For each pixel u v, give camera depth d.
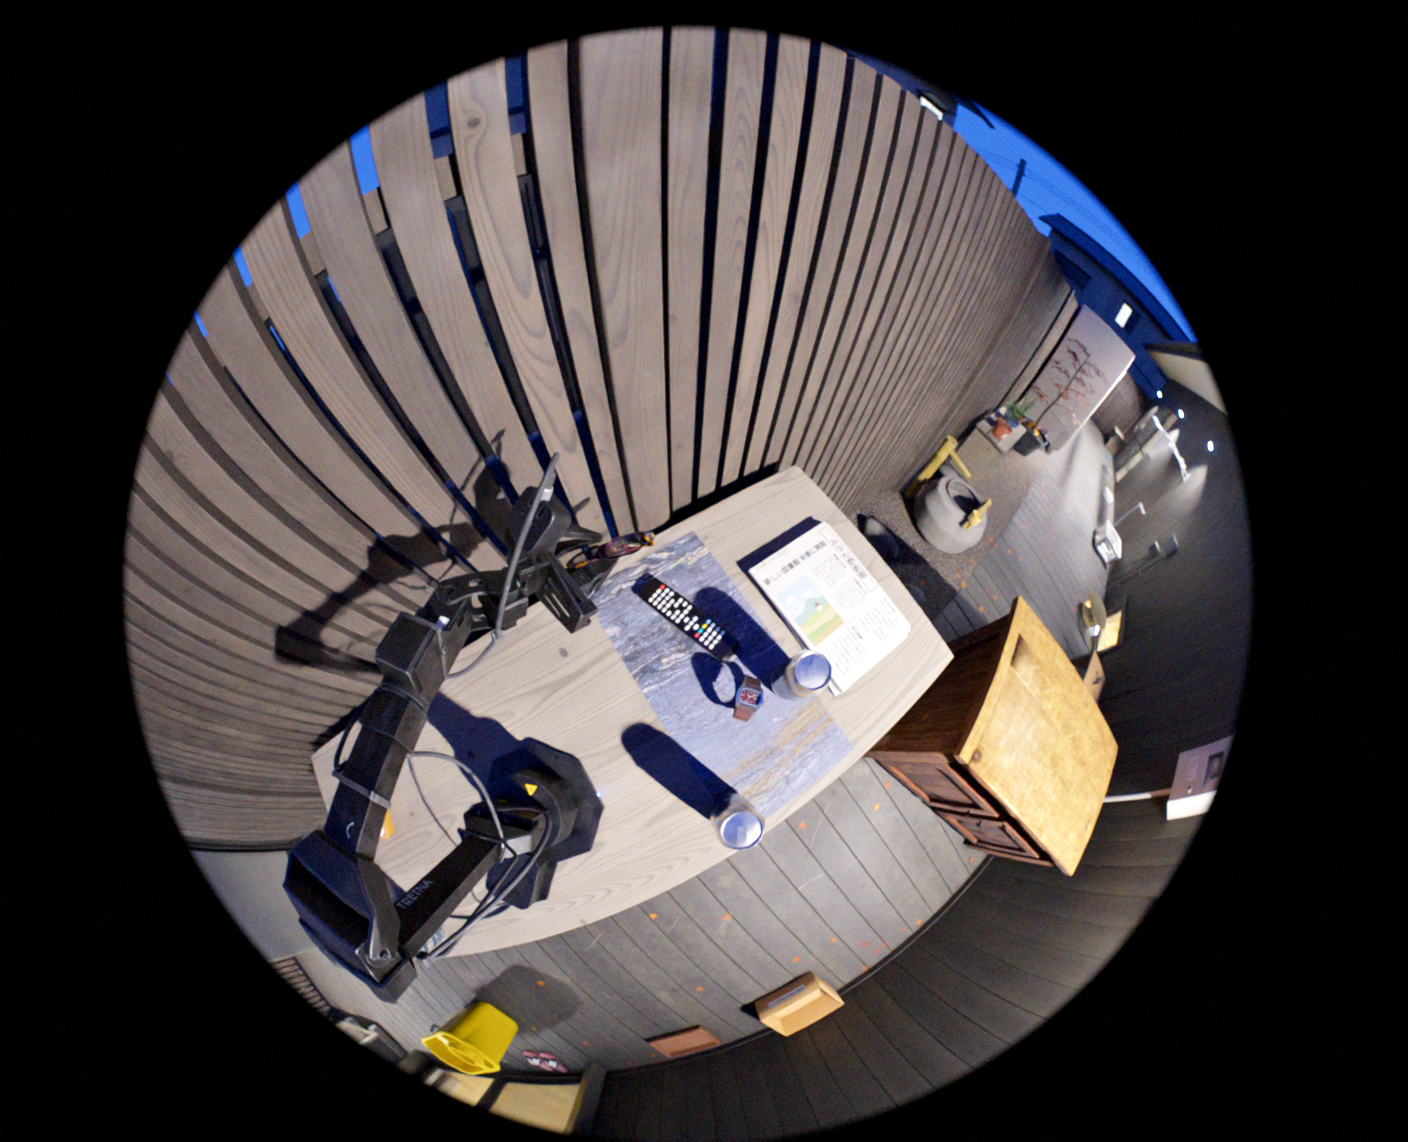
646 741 0.521
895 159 0.149
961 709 0.840
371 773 0.148
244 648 0.213
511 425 0.345
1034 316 0.797
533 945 0.892
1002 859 0.900
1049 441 2.276
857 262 0.347
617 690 0.552
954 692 0.947
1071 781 0.555
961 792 0.844
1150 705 0.577
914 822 1.161
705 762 0.509
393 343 0.179
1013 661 0.738
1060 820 0.505
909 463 1.604
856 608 0.594
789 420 0.667
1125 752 0.605
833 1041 0.426
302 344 0.107
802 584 0.610
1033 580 1.682
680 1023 0.712
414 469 0.299
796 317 0.419
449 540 0.417
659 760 0.510
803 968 0.868
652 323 0.310
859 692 0.555
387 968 0.056
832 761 0.507
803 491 0.718
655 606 0.589
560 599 0.346
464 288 0.183
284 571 0.232
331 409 0.176
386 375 0.198
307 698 0.388
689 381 0.444
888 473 1.509
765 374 0.511
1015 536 1.817
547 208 0.155
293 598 0.264
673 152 0.139
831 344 0.511
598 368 0.348
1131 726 0.660
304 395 0.146
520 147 0.090
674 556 0.647
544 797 0.407
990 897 0.740
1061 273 0.477
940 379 0.892
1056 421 2.061
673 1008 0.767
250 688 0.246
